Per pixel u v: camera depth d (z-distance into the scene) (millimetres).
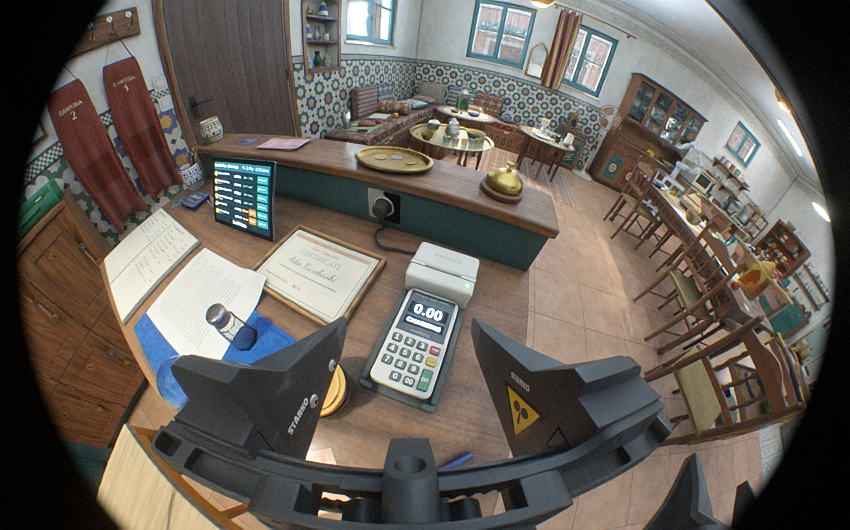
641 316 1315
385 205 451
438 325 320
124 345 443
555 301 1350
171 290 301
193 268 349
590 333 1195
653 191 1528
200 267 355
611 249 1859
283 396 57
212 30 556
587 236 1937
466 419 262
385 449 225
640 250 1959
